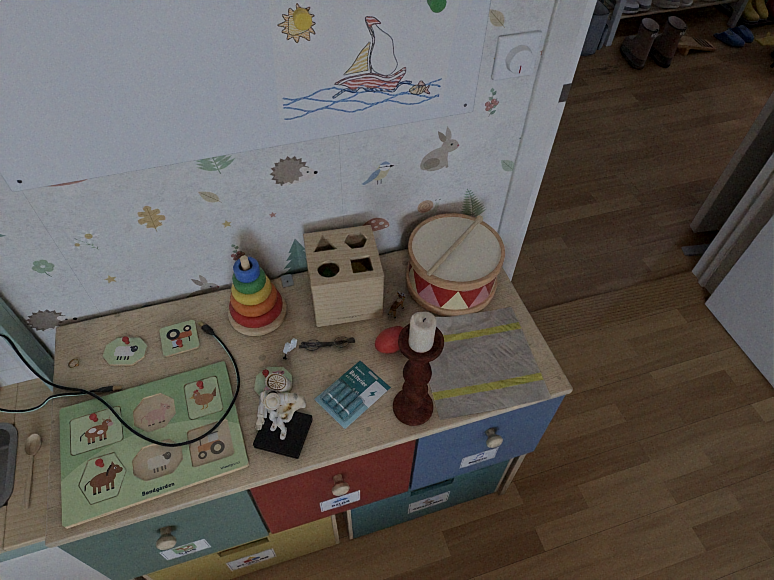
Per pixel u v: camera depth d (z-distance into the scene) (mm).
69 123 849
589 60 3099
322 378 1097
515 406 1072
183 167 982
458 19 917
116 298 1170
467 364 1123
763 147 1961
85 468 969
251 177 1043
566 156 2579
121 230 1043
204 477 963
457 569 1498
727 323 1977
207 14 793
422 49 938
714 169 2548
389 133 1064
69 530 914
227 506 1016
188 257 1145
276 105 933
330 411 1053
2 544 1028
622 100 2868
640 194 2432
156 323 1166
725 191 2110
